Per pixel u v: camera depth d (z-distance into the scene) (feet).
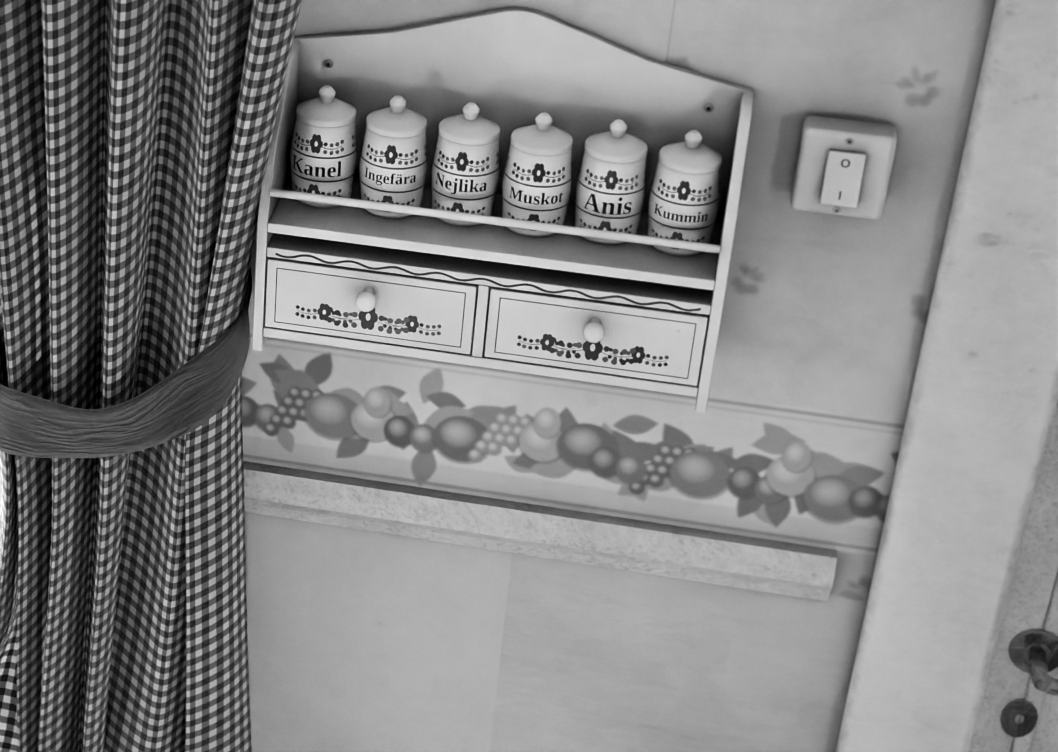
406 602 6.398
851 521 5.947
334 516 6.260
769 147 5.486
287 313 5.618
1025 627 6.582
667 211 5.359
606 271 5.366
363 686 6.580
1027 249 5.396
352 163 5.541
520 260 5.402
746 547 6.007
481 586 6.313
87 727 6.286
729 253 5.299
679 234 5.376
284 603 6.496
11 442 5.834
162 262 5.745
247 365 6.126
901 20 5.261
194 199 5.476
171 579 6.066
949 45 5.265
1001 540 5.798
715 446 5.927
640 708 6.397
